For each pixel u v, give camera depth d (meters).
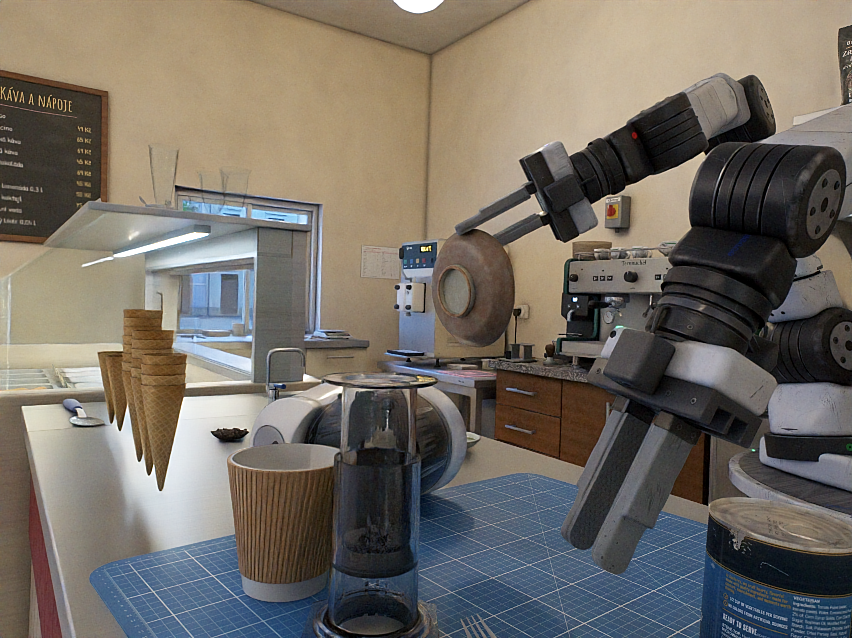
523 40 3.750
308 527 0.524
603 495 0.441
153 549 0.636
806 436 1.002
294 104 4.009
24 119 3.237
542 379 2.724
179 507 0.762
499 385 2.958
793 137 0.467
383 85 4.350
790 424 1.018
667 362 0.413
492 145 3.970
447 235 4.357
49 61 3.296
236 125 3.817
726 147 0.447
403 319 3.743
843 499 0.896
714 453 2.013
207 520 0.721
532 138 3.671
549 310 3.536
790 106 2.487
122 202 3.497
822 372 0.991
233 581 0.564
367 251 4.326
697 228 0.452
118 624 0.493
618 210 3.068
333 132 4.161
